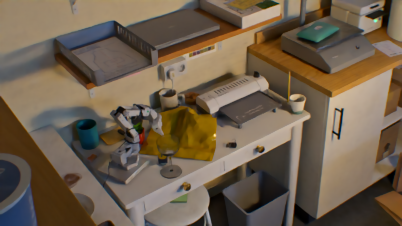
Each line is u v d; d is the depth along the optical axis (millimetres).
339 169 2548
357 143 2538
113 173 2000
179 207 2263
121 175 1988
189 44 1993
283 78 2439
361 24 2554
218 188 2955
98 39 2057
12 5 1809
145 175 2009
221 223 2778
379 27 2659
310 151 2472
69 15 1952
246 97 2369
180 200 2283
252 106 2303
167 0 2182
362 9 2507
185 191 2096
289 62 2418
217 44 2461
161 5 2175
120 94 2257
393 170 2923
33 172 678
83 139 2135
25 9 1843
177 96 2460
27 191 506
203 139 2136
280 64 2410
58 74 2036
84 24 2005
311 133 2415
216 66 2523
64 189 647
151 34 2033
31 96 2010
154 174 2011
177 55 1958
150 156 2106
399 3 2462
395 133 2930
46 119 2095
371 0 2578
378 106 2496
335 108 2279
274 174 2817
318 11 2751
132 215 1952
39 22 1895
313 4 2737
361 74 2292
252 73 2458
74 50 1978
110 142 2195
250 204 2738
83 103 2165
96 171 2045
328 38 2373
